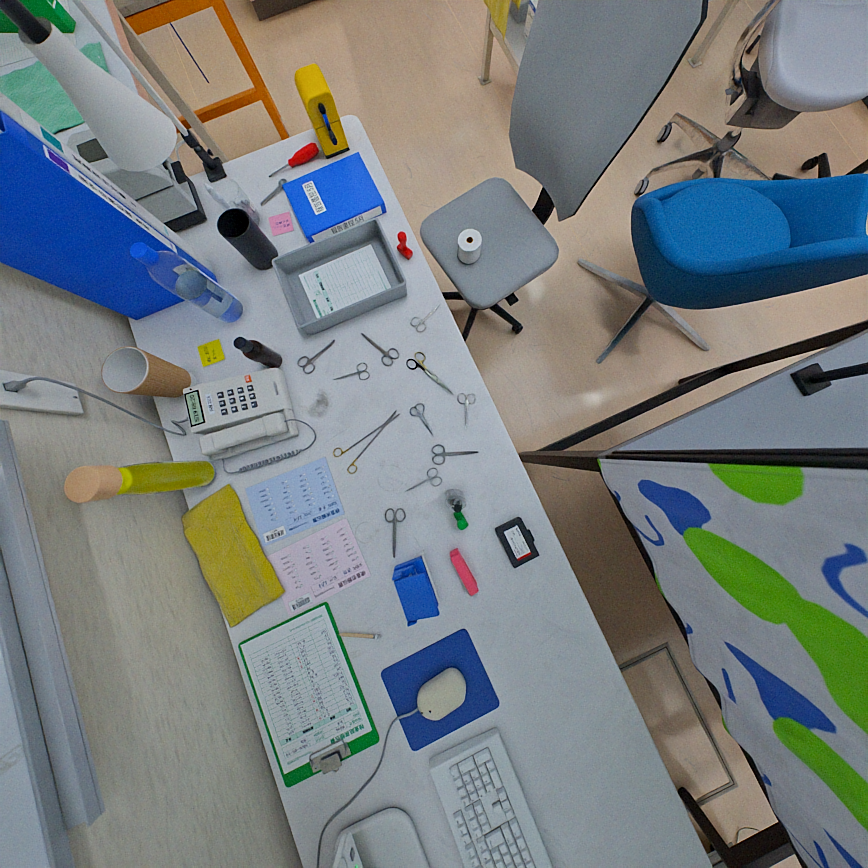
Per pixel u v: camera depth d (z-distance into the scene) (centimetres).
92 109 34.4
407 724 51.9
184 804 40.3
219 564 55.2
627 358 133.8
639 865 49.0
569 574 54.9
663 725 115.2
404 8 160.2
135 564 46.7
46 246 43.9
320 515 56.8
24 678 31.3
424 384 59.9
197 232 64.9
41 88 63.0
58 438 44.0
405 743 51.8
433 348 60.8
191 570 54.8
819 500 22.8
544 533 55.9
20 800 28.4
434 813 50.4
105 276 51.5
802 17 90.8
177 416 59.8
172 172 58.6
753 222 94.4
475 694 52.4
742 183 101.4
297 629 54.1
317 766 51.2
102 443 49.5
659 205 82.6
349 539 56.2
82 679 36.2
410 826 49.0
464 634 53.6
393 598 54.8
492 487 57.1
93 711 36.0
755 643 35.4
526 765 51.1
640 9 49.4
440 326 61.4
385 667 53.4
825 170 134.1
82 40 64.5
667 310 128.9
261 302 62.6
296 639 53.9
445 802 48.6
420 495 57.1
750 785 112.2
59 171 37.2
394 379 60.1
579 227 142.3
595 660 53.0
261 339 61.6
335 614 54.6
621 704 52.1
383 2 160.9
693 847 49.2
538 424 130.7
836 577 24.2
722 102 149.9
